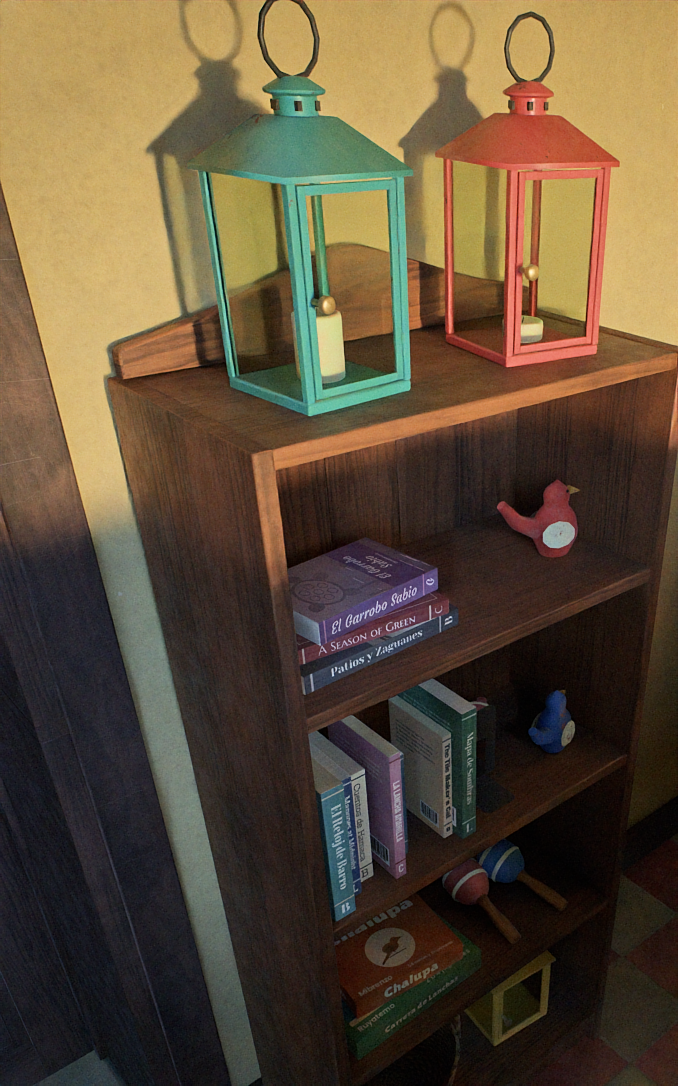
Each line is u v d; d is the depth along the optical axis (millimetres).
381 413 921
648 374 1136
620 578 1298
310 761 1026
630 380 1228
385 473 1285
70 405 984
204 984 1500
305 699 1030
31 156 864
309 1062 1435
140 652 1172
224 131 969
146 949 1380
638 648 1412
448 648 1129
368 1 1010
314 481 1211
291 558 1240
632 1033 1996
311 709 1015
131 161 922
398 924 1542
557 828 1761
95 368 985
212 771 1233
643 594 1361
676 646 2098
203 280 1021
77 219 912
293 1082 1557
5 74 824
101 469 1036
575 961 1900
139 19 874
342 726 1215
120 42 872
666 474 1247
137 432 978
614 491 1325
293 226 809
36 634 1065
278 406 929
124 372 974
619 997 2072
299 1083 1530
